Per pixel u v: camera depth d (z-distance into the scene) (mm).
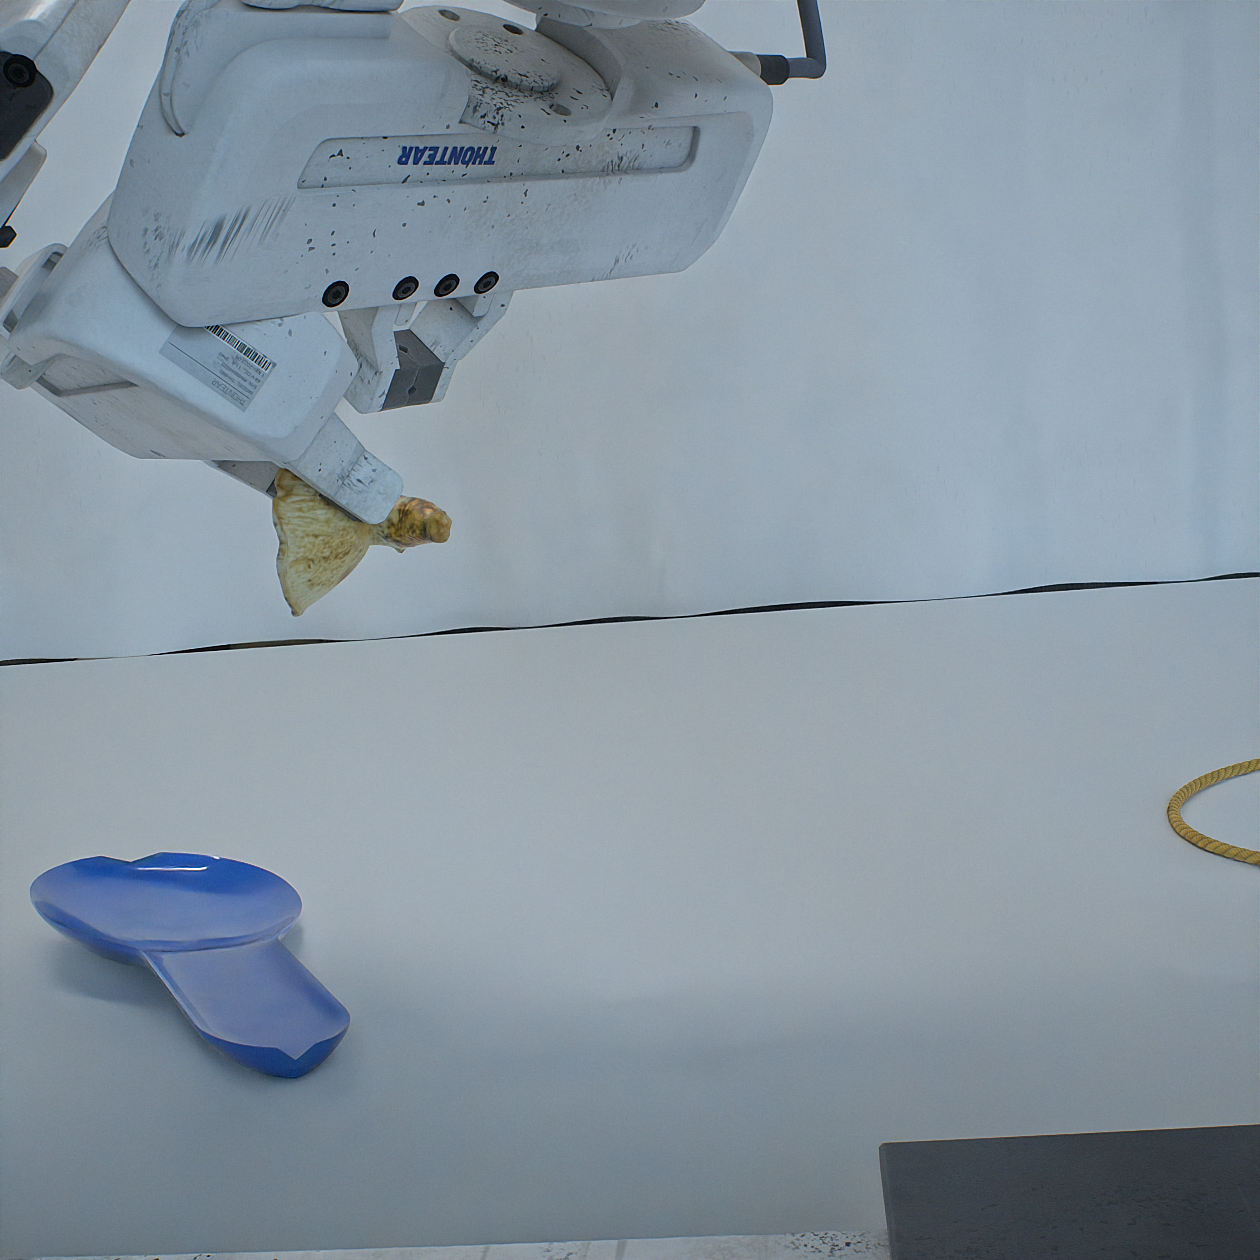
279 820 848
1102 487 1333
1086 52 1281
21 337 490
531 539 1358
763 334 1339
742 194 1322
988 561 1332
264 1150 491
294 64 424
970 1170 345
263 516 1393
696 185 553
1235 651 1049
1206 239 1291
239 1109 519
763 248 1328
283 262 461
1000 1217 326
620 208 536
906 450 1320
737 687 1070
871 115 1288
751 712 997
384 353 525
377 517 560
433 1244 431
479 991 600
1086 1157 346
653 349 1328
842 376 1330
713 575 1359
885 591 1343
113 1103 531
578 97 489
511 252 517
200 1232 446
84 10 475
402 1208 450
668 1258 334
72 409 624
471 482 1369
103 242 473
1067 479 1341
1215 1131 352
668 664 1163
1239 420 1315
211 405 472
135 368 466
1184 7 1263
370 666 1252
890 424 1320
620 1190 450
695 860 727
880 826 753
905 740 901
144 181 444
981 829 736
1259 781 770
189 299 449
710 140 541
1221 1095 473
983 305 1306
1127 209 1291
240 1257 348
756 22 1301
